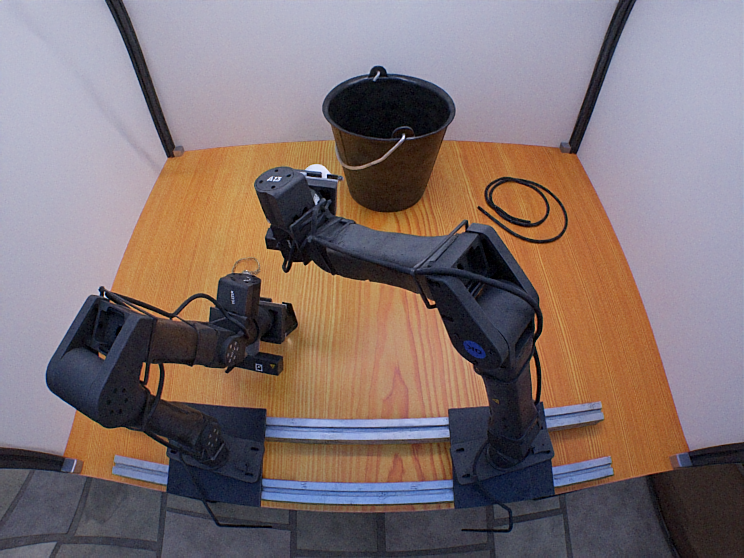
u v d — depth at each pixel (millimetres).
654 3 716
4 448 513
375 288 906
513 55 962
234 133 1181
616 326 838
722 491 1051
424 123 1012
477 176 1124
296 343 828
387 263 384
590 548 1234
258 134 1191
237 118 1135
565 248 973
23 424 569
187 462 622
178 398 749
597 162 1075
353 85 953
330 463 686
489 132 1192
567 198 1081
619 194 970
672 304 751
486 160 1168
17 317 571
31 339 601
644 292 868
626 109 878
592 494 1363
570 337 827
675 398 715
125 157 944
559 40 905
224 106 1094
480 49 956
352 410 746
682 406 689
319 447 704
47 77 619
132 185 998
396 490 622
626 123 890
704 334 642
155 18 827
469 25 898
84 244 785
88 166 778
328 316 865
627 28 810
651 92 763
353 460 690
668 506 1250
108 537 1248
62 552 1215
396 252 426
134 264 949
